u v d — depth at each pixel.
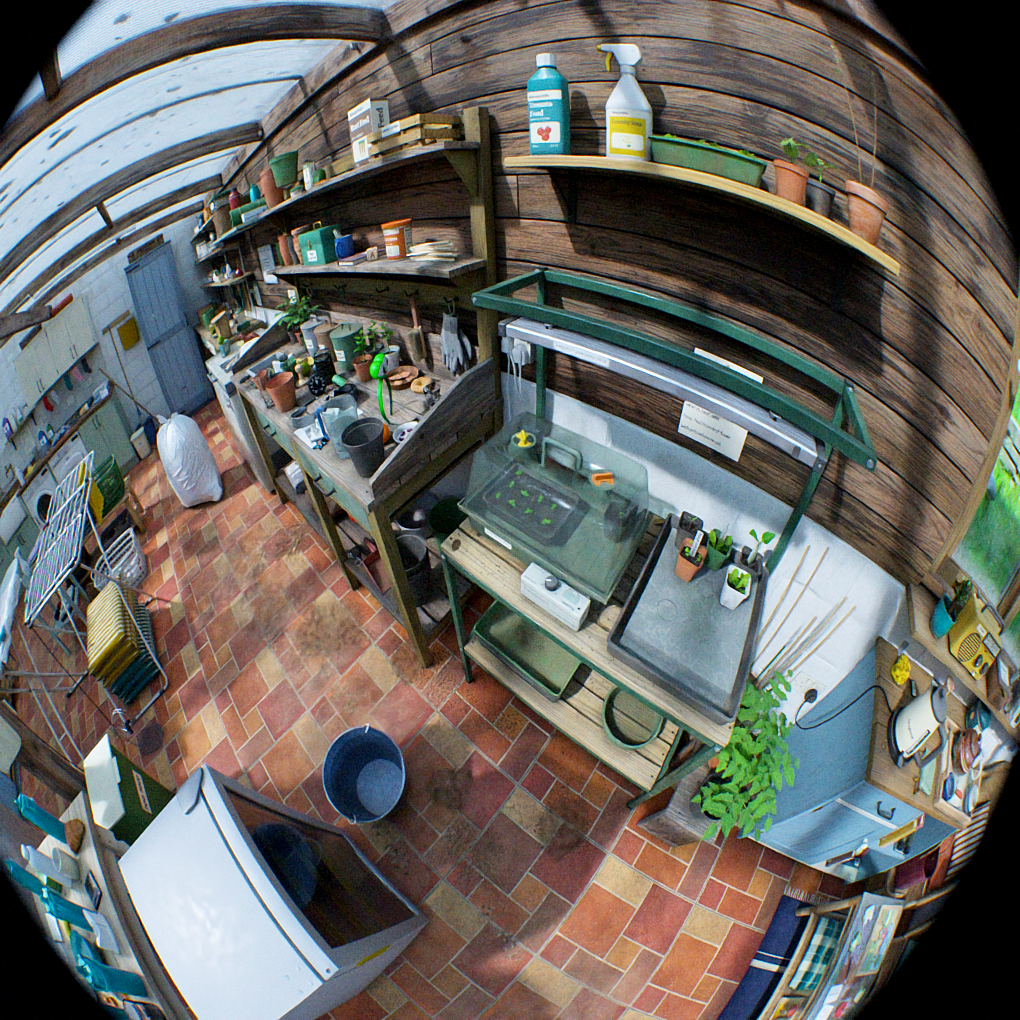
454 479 1.850
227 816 0.468
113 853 0.392
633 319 0.864
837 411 0.533
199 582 1.958
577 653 0.815
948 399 0.276
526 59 0.605
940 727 0.223
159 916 0.245
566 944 0.779
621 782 1.187
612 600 0.875
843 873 0.496
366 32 0.671
